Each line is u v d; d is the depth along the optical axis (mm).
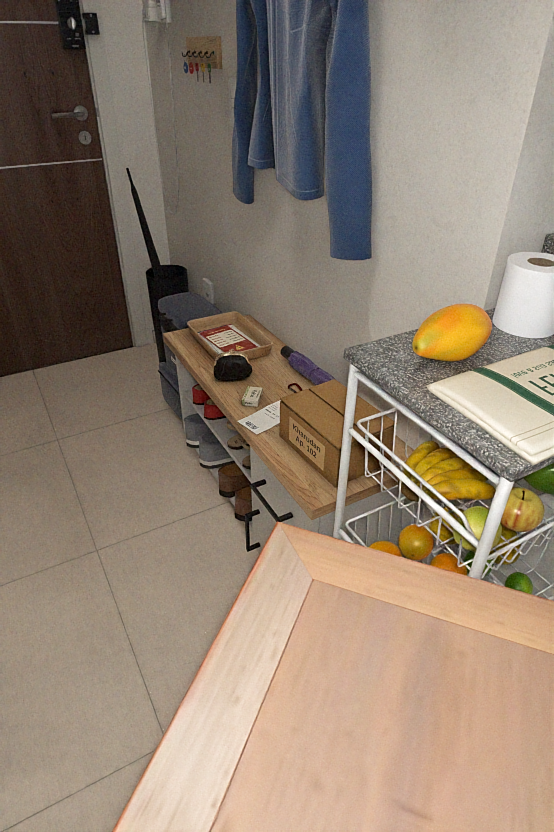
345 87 1015
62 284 2335
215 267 2040
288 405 1211
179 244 2333
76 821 1035
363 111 1031
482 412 660
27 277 2251
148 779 415
